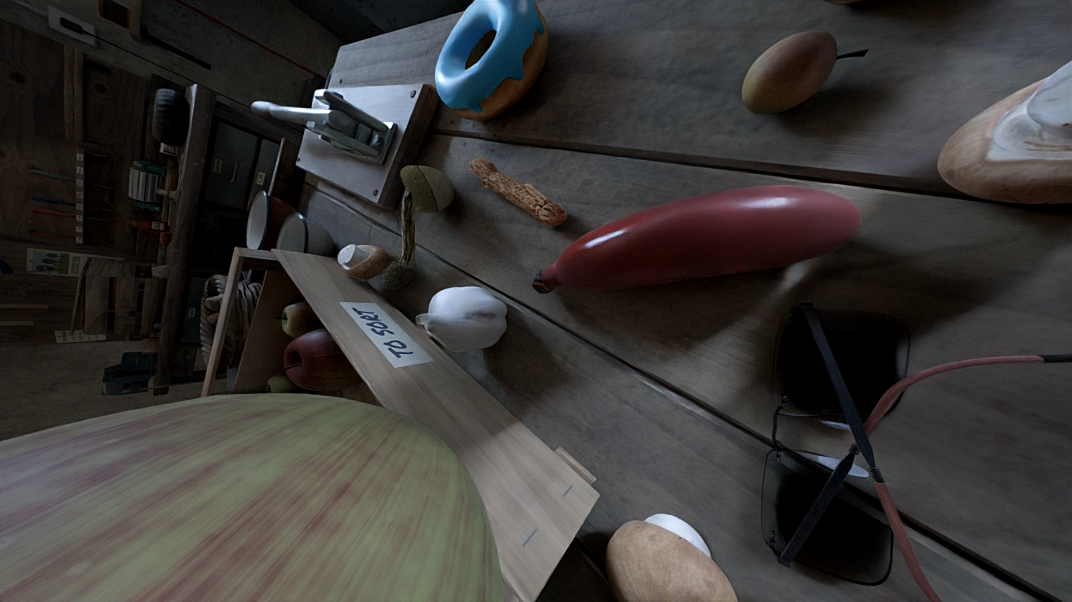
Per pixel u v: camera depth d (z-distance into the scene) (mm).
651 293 140
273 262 269
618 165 153
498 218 204
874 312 97
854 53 93
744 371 117
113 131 1173
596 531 149
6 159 1063
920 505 89
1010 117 72
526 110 194
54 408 1614
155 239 1444
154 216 1393
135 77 1130
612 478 146
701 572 98
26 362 1433
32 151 1086
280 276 300
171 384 1290
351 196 353
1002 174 71
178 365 1408
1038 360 67
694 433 126
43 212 1159
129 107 1163
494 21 173
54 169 1140
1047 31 81
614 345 149
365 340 189
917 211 93
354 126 295
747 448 115
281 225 394
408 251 233
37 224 1193
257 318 313
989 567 86
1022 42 83
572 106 173
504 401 190
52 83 1031
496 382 196
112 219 1315
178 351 1370
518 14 157
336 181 332
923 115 93
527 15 158
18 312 1299
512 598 88
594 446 152
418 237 262
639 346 142
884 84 99
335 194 383
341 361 226
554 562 101
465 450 133
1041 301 79
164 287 1233
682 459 128
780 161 114
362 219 331
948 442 87
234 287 257
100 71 1076
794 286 109
